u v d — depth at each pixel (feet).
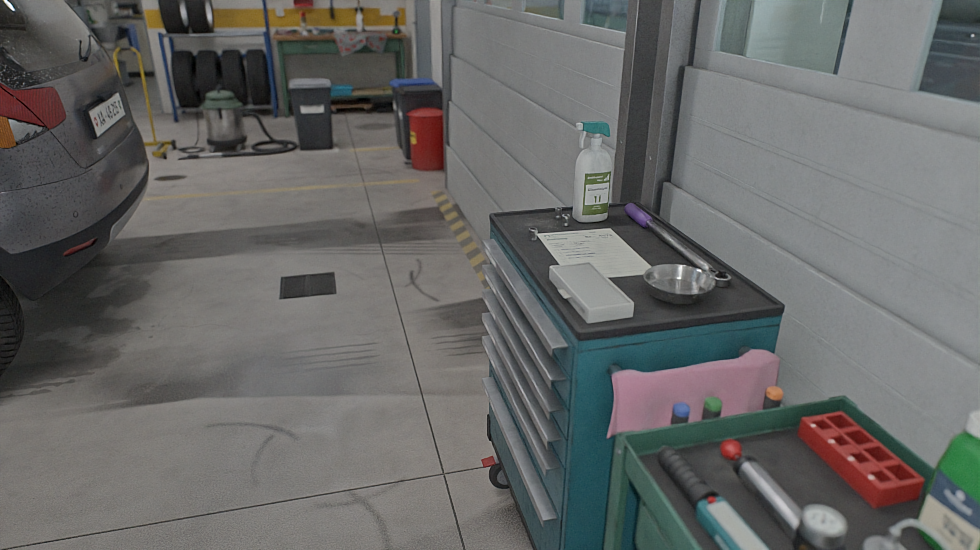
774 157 4.941
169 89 23.941
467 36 14.278
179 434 8.121
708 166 5.792
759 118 5.065
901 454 3.668
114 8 32.640
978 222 3.436
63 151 8.507
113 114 10.249
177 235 14.132
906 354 3.863
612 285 4.634
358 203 16.135
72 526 6.777
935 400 3.702
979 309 3.478
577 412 4.451
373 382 9.169
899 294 3.964
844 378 4.362
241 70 25.539
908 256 3.875
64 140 8.534
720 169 5.631
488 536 6.695
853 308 4.225
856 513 3.389
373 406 8.667
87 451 7.825
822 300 4.489
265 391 8.957
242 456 7.764
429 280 12.180
